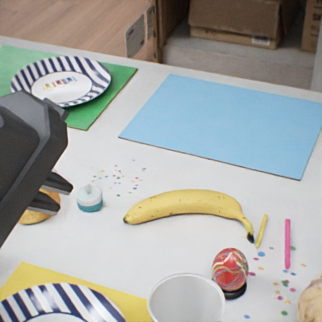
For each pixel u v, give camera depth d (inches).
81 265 31.56
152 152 38.86
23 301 29.07
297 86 95.73
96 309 28.69
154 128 40.59
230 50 98.34
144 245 32.55
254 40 98.27
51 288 29.49
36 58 48.49
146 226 33.66
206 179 36.64
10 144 14.85
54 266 31.55
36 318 28.78
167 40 101.59
